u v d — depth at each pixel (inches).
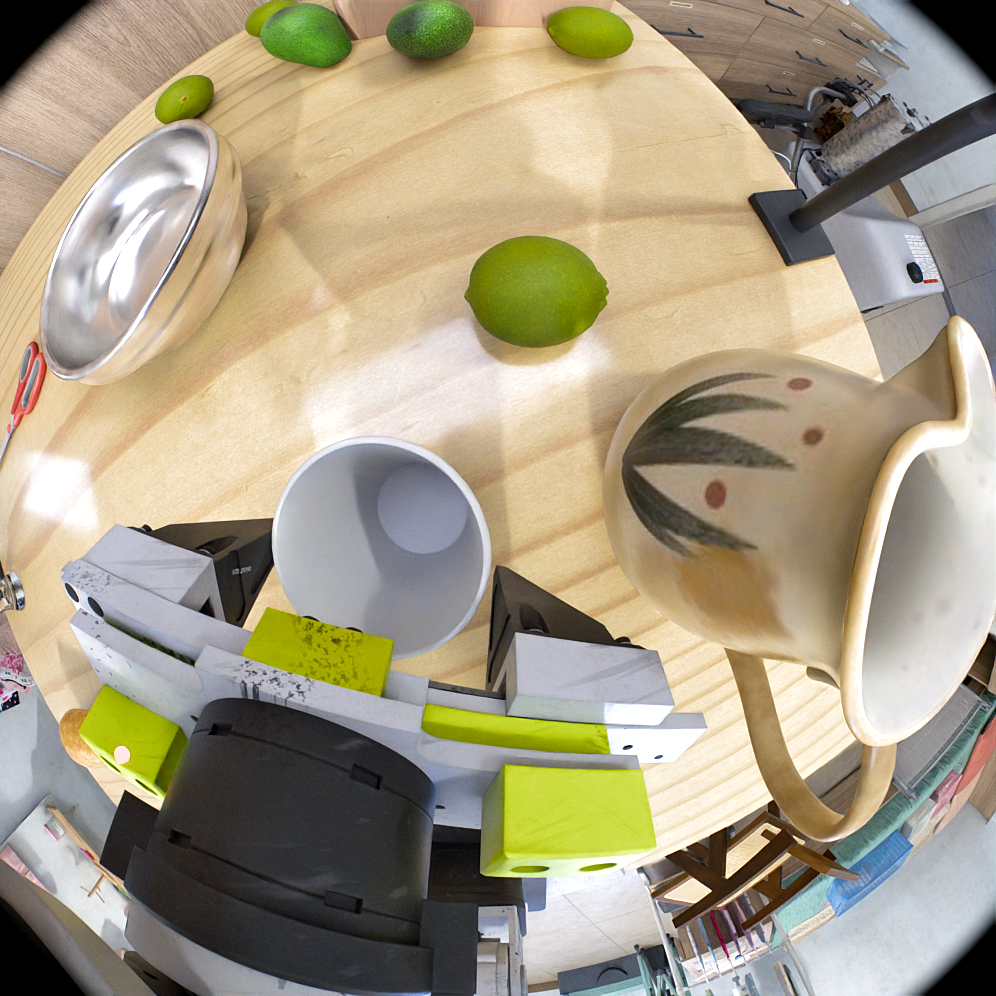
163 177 6.53
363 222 8.92
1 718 18.81
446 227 8.99
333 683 2.77
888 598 4.94
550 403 9.64
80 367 5.78
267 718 2.44
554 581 10.22
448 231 9.01
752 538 4.49
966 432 2.06
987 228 34.05
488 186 8.82
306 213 8.81
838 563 3.00
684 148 8.53
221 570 4.22
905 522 5.07
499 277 7.19
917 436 2.22
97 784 31.62
